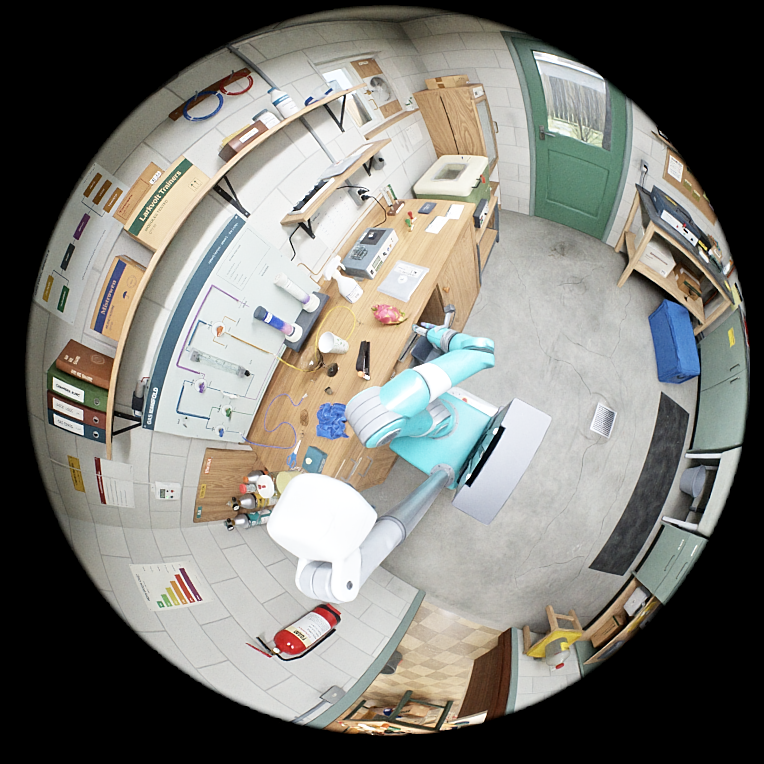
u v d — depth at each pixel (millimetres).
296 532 126
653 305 927
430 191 1022
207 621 255
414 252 918
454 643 814
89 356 213
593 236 1304
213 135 273
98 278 199
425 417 504
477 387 1491
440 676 588
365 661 410
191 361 559
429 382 363
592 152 556
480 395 1468
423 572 1211
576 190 1021
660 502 523
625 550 560
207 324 570
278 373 1021
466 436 721
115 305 239
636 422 887
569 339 1287
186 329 510
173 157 217
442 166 1031
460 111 715
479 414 725
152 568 281
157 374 455
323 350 826
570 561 801
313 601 756
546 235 1539
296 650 322
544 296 1441
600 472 945
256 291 681
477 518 317
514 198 1581
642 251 680
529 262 1556
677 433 604
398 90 656
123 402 395
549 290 1432
